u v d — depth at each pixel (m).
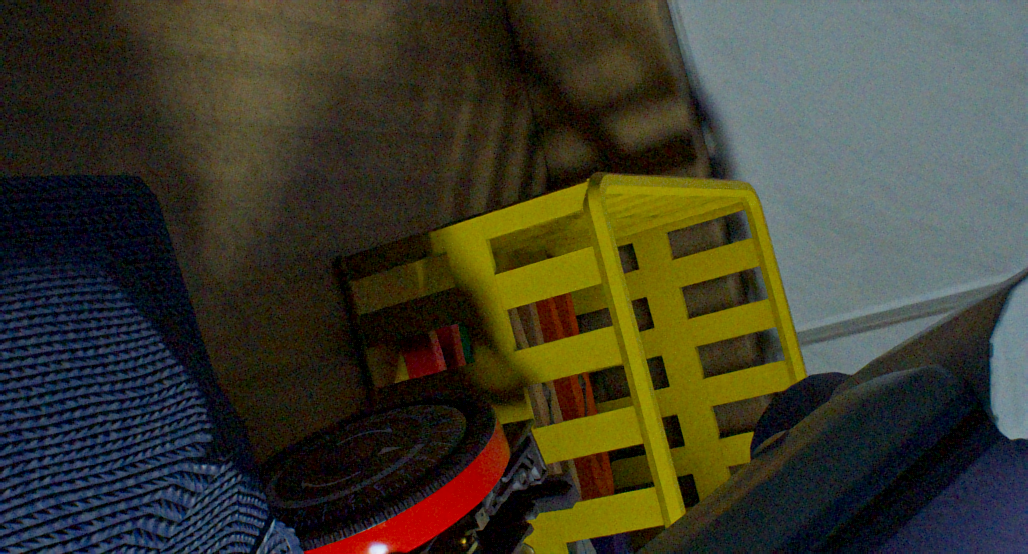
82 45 0.329
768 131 0.496
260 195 0.373
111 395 0.229
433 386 0.382
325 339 0.381
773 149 0.496
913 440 0.060
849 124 0.483
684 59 0.509
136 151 0.336
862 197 0.482
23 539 0.205
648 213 0.458
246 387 0.348
